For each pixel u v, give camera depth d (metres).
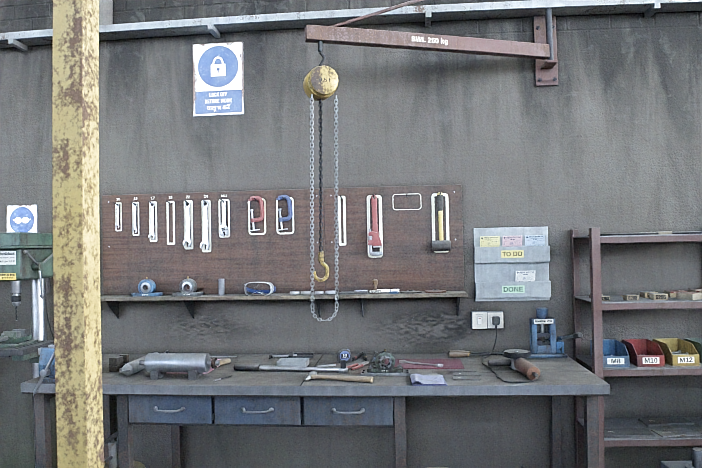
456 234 3.233
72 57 1.053
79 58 1.052
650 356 2.831
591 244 2.833
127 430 2.665
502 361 2.770
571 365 2.823
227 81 3.380
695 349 2.843
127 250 3.396
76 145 1.049
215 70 3.388
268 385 2.563
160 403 2.654
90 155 1.075
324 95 2.759
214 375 2.780
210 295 3.257
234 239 3.341
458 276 3.227
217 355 3.300
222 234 3.328
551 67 3.182
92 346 1.066
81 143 1.049
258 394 2.561
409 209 3.258
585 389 2.440
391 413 2.562
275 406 2.607
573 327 3.167
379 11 2.875
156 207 3.385
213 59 3.390
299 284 3.304
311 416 2.592
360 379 2.580
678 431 2.861
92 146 1.083
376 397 2.569
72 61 1.053
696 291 2.940
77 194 1.047
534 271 3.158
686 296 2.832
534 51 3.074
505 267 3.219
